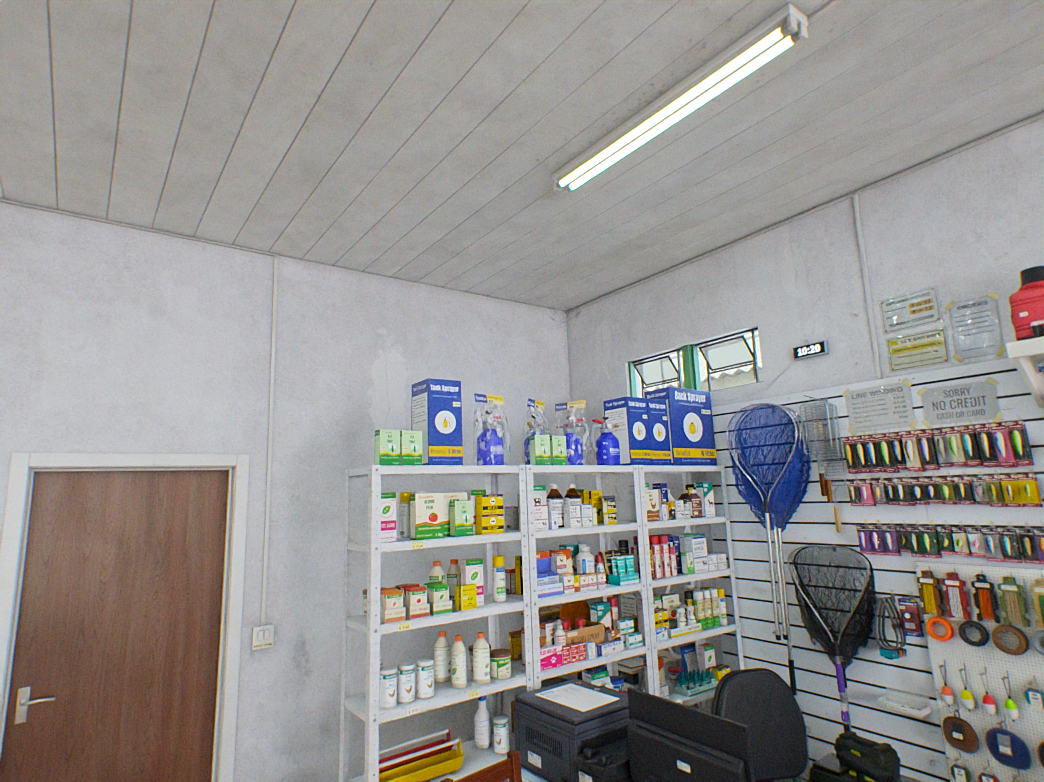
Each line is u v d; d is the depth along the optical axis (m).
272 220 3.346
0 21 1.979
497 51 2.152
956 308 2.863
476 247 3.793
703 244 3.887
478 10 1.973
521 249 3.849
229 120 2.484
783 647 3.402
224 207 3.188
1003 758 2.559
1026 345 2.390
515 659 2.948
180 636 3.293
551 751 2.382
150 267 3.388
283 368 3.719
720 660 3.740
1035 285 2.447
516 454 4.643
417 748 2.608
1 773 2.828
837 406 3.249
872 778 2.460
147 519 3.286
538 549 4.624
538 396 4.860
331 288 3.981
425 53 2.150
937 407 2.878
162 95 2.328
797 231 3.526
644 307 4.449
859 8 2.040
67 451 3.049
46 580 3.013
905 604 2.881
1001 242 2.748
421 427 2.706
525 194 3.157
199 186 2.977
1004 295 2.724
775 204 3.386
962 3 2.049
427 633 3.996
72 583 3.067
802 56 2.246
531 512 2.888
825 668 3.212
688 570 3.446
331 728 3.563
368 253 3.825
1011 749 2.537
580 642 2.948
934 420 2.884
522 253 3.913
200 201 3.120
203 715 3.300
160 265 3.419
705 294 4.016
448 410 2.709
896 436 2.958
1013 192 2.728
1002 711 2.607
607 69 2.263
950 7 2.060
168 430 3.313
